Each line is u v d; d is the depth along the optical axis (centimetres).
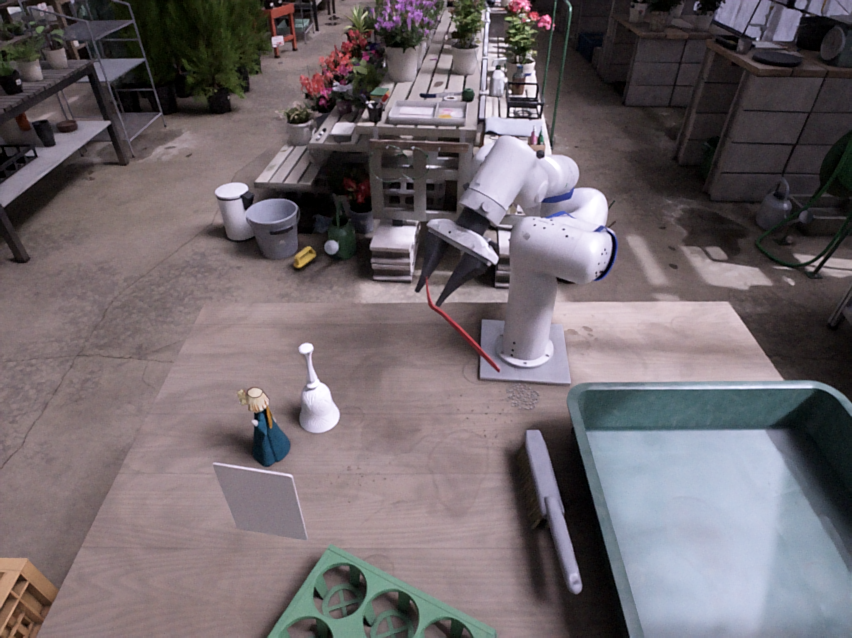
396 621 73.9
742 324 123.9
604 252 93.8
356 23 515.9
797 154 311.9
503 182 82.7
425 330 122.2
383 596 76.6
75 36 342.1
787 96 290.4
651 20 435.7
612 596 75.4
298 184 282.2
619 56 510.1
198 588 77.2
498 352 113.6
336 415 101.2
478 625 68.7
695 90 352.2
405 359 114.8
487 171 83.3
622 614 70.5
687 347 117.7
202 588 77.3
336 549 76.7
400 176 250.7
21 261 277.2
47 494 172.1
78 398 204.5
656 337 120.3
